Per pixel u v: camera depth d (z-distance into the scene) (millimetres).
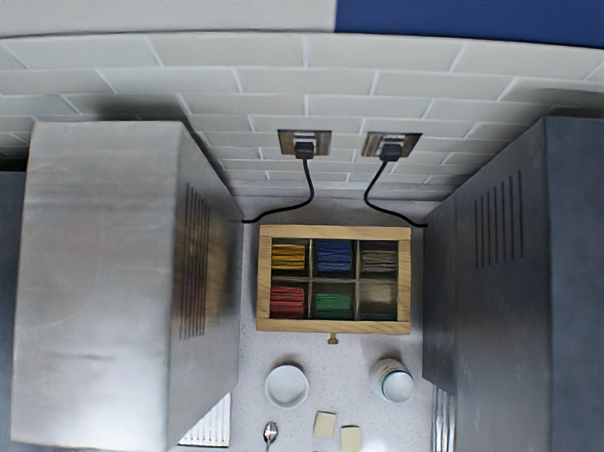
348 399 1173
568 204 551
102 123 620
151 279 593
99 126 619
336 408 1171
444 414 1149
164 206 605
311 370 1183
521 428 593
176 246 607
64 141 617
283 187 1141
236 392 1178
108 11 496
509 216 667
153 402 574
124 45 550
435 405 1143
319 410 1171
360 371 1182
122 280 593
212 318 841
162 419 571
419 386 1176
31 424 571
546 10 470
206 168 768
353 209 1233
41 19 506
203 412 772
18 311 589
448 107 705
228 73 620
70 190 608
